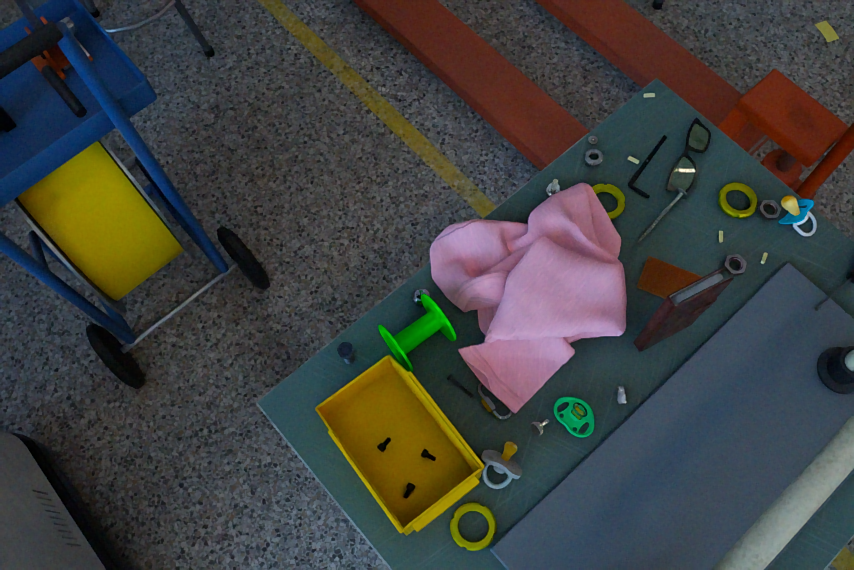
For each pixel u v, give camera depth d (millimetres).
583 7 1979
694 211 997
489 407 891
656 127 1049
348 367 926
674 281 957
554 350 902
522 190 1015
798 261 966
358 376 883
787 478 850
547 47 2036
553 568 820
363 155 1917
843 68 1992
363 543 1557
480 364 892
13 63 892
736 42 2031
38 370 1716
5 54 886
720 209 997
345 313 1753
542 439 887
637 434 874
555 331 886
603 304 903
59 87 1086
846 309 939
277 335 1737
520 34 2055
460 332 940
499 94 1876
